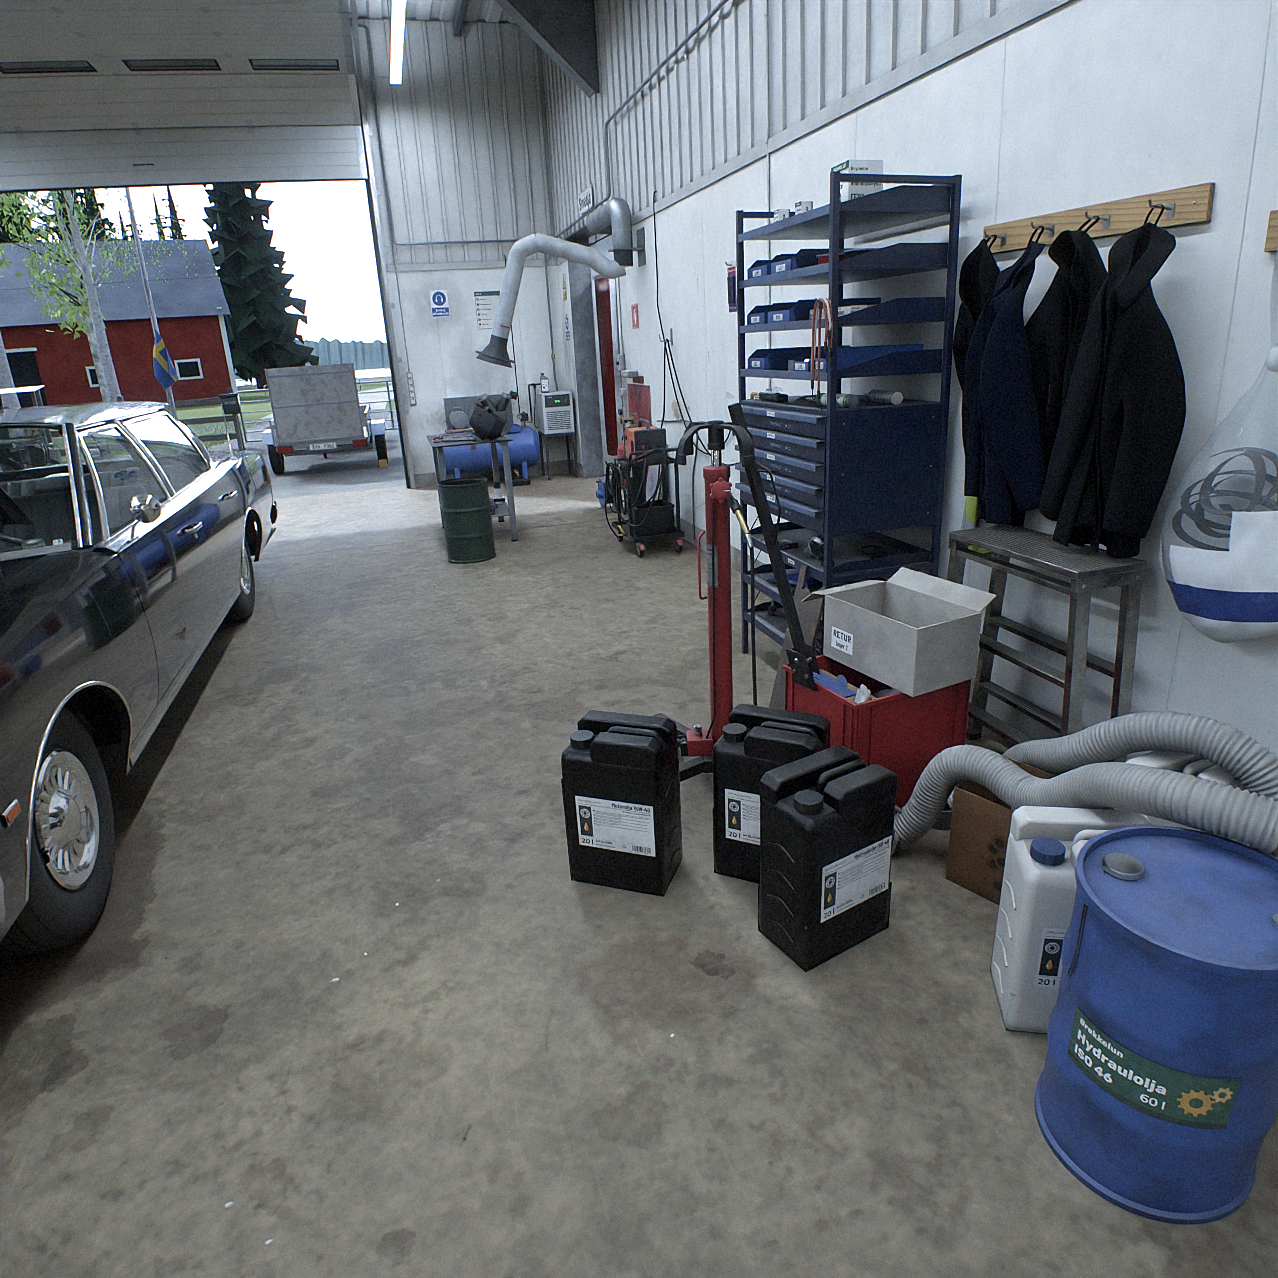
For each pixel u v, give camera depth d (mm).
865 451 3065
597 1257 1404
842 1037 1839
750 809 2304
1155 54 2117
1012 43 2587
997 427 2631
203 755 3352
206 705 3852
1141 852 1503
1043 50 2473
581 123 7740
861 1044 1817
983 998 1921
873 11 3275
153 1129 1678
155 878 2544
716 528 2566
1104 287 2182
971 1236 1398
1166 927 1310
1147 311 2091
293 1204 1515
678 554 6125
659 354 6506
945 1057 1768
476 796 2942
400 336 9343
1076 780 1820
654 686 3804
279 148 8365
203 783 3124
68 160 7853
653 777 2218
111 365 17004
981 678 3037
